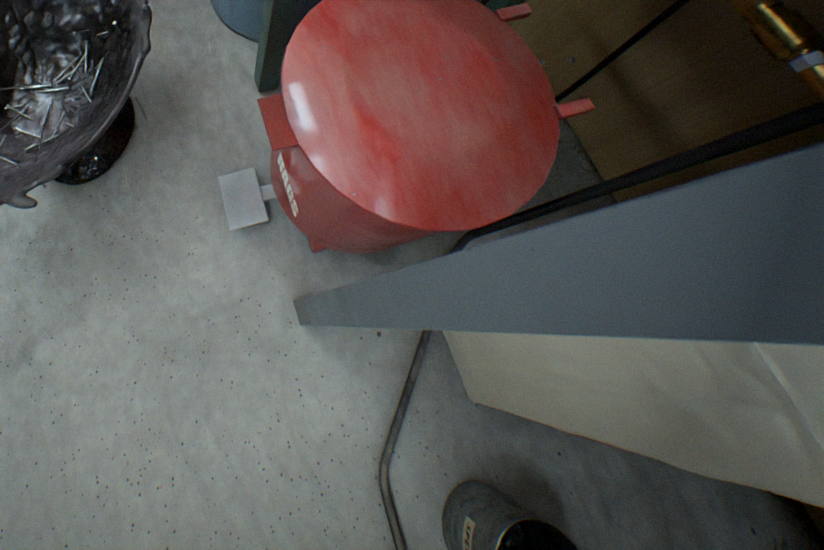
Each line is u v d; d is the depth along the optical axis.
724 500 0.647
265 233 0.809
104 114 0.647
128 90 0.648
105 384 0.710
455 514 0.613
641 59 0.726
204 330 0.742
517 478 0.658
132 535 0.632
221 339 0.737
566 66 0.866
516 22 0.964
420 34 0.533
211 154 0.873
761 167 0.101
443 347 0.731
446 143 0.475
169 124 0.900
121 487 0.655
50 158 0.631
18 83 0.747
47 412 0.694
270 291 0.768
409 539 0.629
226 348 0.731
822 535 0.619
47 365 0.721
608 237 0.143
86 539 0.630
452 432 0.682
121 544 0.628
